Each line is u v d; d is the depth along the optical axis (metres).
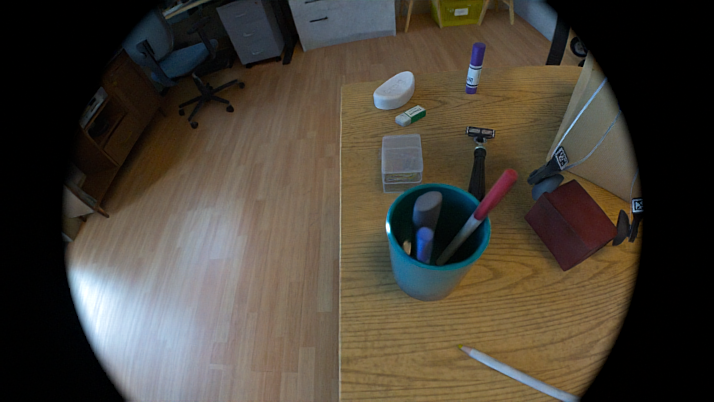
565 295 0.238
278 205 1.334
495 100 0.411
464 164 0.348
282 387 0.876
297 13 1.992
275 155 1.551
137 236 1.397
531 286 0.250
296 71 2.104
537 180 0.256
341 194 0.355
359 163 0.381
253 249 1.213
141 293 1.182
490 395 0.206
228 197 1.428
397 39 2.148
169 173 1.658
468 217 0.218
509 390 0.205
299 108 1.783
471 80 0.407
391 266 0.262
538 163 0.329
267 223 1.282
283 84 2.016
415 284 0.220
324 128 1.612
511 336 0.229
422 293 0.235
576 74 0.426
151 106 1.897
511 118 0.382
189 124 1.961
